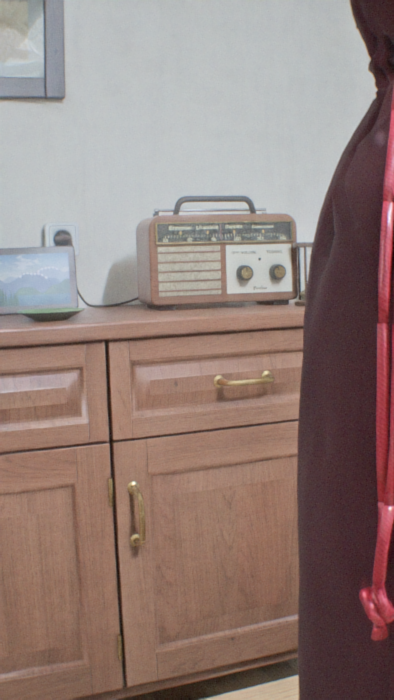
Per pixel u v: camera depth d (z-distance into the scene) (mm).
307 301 229
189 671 1526
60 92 1787
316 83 2064
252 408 1530
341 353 201
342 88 2095
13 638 1386
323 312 209
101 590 1442
